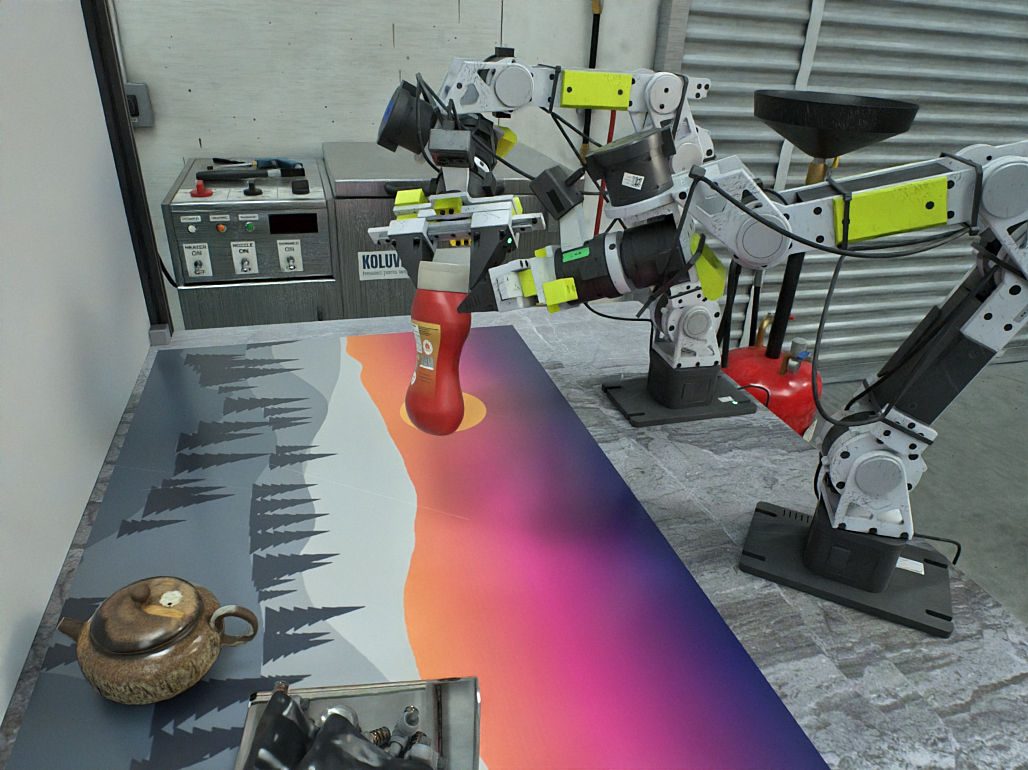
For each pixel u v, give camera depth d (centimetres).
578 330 129.9
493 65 74.1
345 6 188.3
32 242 69.8
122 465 84.9
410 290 172.1
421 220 75.6
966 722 58.3
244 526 76.1
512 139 83.8
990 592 191.4
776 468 91.8
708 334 98.1
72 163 84.3
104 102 99.3
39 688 56.6
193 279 155.3
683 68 220.2
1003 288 55.7
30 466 64.2
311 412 98.4
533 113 217.4
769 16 219.0
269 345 117.3
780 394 192.0
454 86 74.1
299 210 155.1
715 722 57.2
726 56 222.5
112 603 55.6
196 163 185.6
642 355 121.4
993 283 58.0
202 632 55.9
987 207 52.3
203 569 69.9
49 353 71.5
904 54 240.2
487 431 96.3
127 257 105.9
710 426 100.7
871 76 240.6
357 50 194.3
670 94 80.0
